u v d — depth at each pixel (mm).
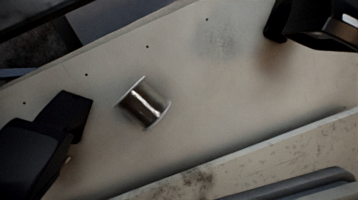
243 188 336
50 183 231
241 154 319
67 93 292
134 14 917
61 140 220
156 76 312
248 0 303
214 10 299
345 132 339
